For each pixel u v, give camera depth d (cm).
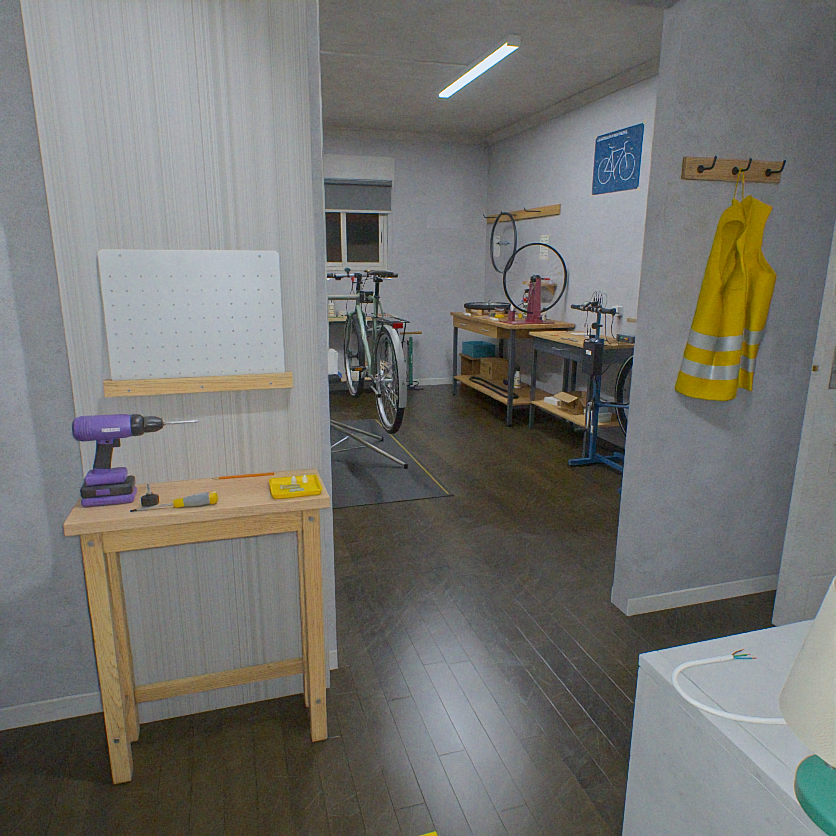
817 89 217.2
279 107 160.9
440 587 268.5
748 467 248.4
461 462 434.4
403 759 176.1
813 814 64.2
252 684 196.8
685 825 84.5
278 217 167.0
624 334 444.4
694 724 81.4
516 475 408.5
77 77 147.1
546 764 174.5
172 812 159.2
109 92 149.6
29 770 172.2
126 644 174.6
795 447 253.1
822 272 236.4
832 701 59.4
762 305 214.6
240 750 179.2
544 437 496.4
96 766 173.5
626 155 442.4
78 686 191.1
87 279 157.4
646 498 237.3
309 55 169.1
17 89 152.5
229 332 168.8
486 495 373.6
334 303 652.8
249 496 163.1
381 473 410.3
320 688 178.4
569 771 172.2
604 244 474.9
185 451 174.2
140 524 150.7
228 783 167.9
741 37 204.4
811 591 237.6
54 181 150.6
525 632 236.2
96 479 155.1
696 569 253.1
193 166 158.4
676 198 211.3
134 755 177.4
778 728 77.3
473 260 685.5
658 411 229.6
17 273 161.4
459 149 653.1
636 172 433.2
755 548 259.8
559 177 530.2
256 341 171.2
